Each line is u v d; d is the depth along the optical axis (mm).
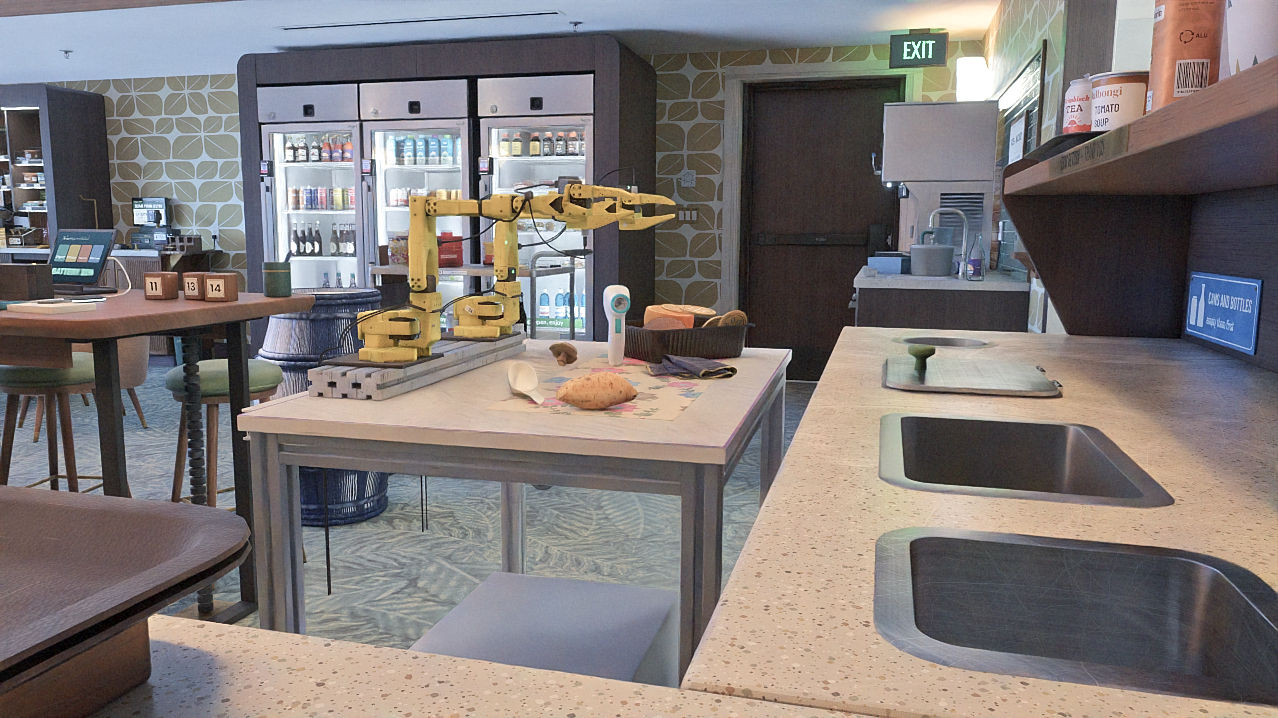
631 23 5331
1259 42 634
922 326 3493
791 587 465
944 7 4898
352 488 3340
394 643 2401
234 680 365
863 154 6312
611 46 5416
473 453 1129
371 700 350
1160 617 513
